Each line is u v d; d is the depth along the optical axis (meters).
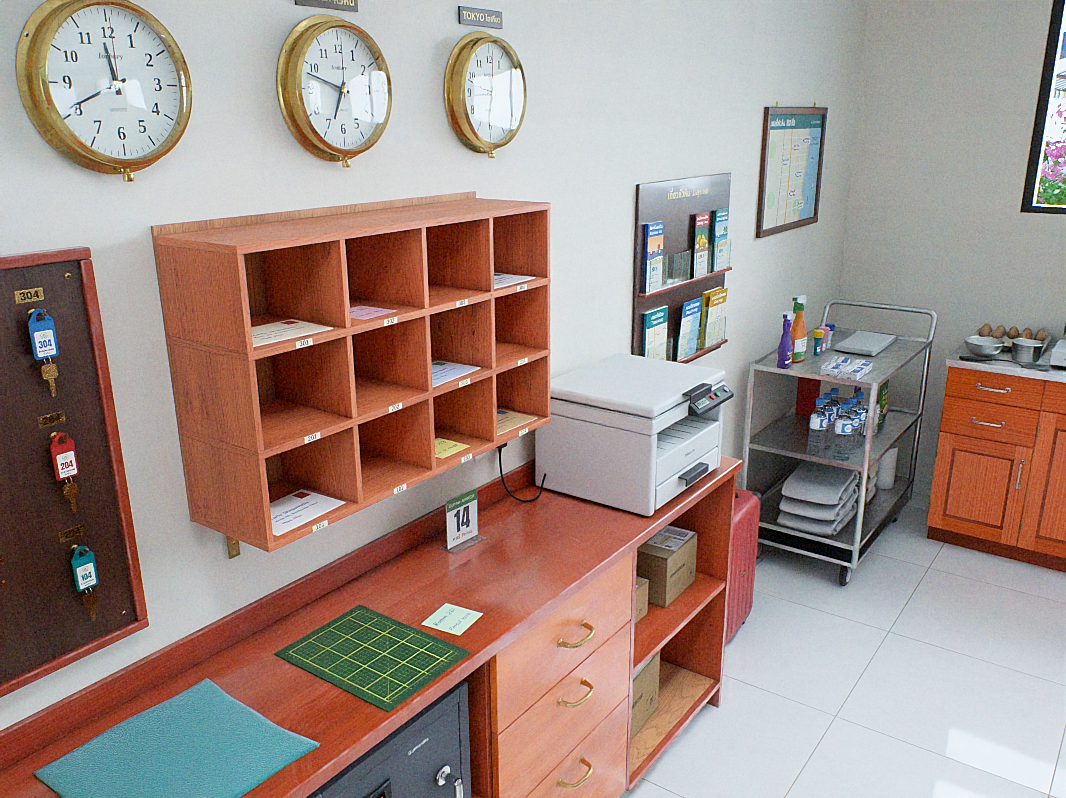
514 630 1.787
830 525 3.604
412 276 1.703
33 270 1.305
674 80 2.773
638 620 2.537
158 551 1.579
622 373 2.461
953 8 3.901
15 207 1.288
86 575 1.431
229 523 1.546
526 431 2.054
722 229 3.176
